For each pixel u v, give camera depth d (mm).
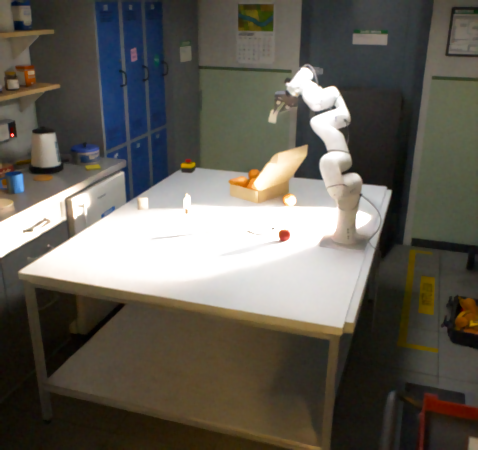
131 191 3874
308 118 4489
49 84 3339
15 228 2606
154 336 2889
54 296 2963
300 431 2261
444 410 1500
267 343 2838
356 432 2586
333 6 4143
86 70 3331
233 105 4606
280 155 2985
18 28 3126
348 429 2603
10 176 2767
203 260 2453
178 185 3438
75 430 2584
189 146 4603
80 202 3010
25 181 2996
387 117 3915
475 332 3210
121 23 3483
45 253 2770
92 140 3484
